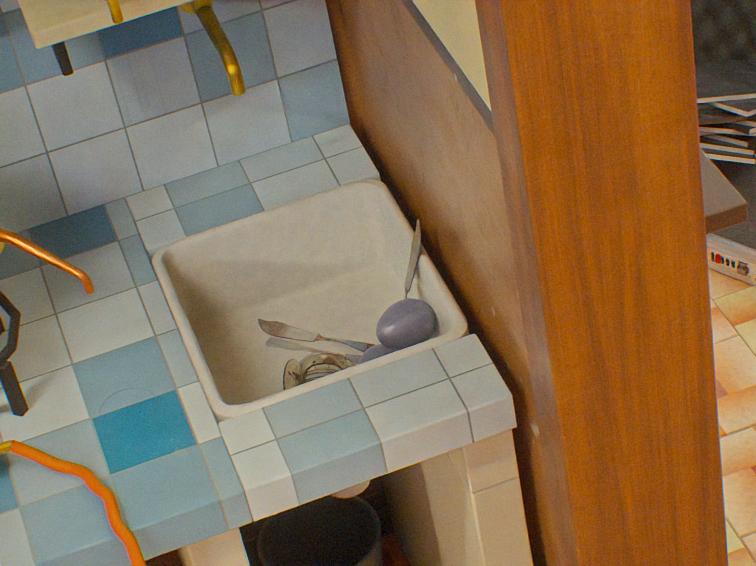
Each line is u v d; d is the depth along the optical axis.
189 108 2.484
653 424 2.056
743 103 3.342
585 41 1.747
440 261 2.401
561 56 1.748
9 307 2.262
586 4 1.725
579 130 1.802
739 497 2.998
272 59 2.483
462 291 2.331
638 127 1.823
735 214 2.011
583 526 2.111
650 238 1.906
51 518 2.106
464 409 2.138
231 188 2.509
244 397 2.399
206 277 2.475
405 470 2.698
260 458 2.128
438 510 2.527
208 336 2.496
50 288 2.408
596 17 1.736
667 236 1.912
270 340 2.467
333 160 2.521
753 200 3.451
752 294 3.342
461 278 2.311
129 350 2.297
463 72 1.965
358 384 2.194
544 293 1.902
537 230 1.854
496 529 2.295
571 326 1.938
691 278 1.955
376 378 2.197
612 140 1.822
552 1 1.711
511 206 1.902
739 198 2.013
